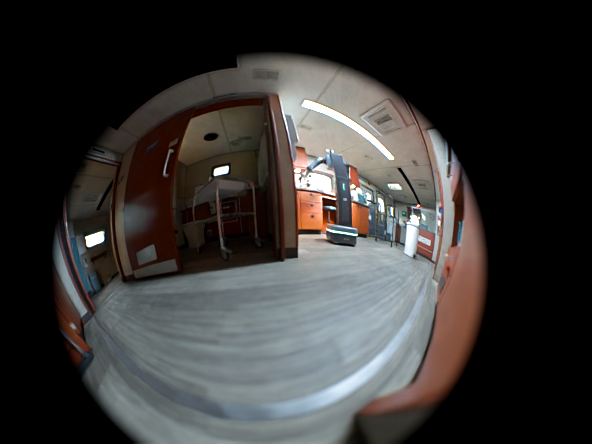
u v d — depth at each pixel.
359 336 0.236
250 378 0.180
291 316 0.371
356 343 0.219
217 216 0.789
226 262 0.898
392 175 0.785
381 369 0.098
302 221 1.904
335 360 0.195
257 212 1.719
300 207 1.806
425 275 0.336
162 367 0.126
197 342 0.260
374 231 2.662
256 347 0.268
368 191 2.177
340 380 0.136
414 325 0.124
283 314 0.383
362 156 0.895
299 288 0.520
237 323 0.351
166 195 0.474
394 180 0.910
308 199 1.740
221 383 0.155
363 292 0.424
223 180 0.758
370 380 0.091
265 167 0.788
